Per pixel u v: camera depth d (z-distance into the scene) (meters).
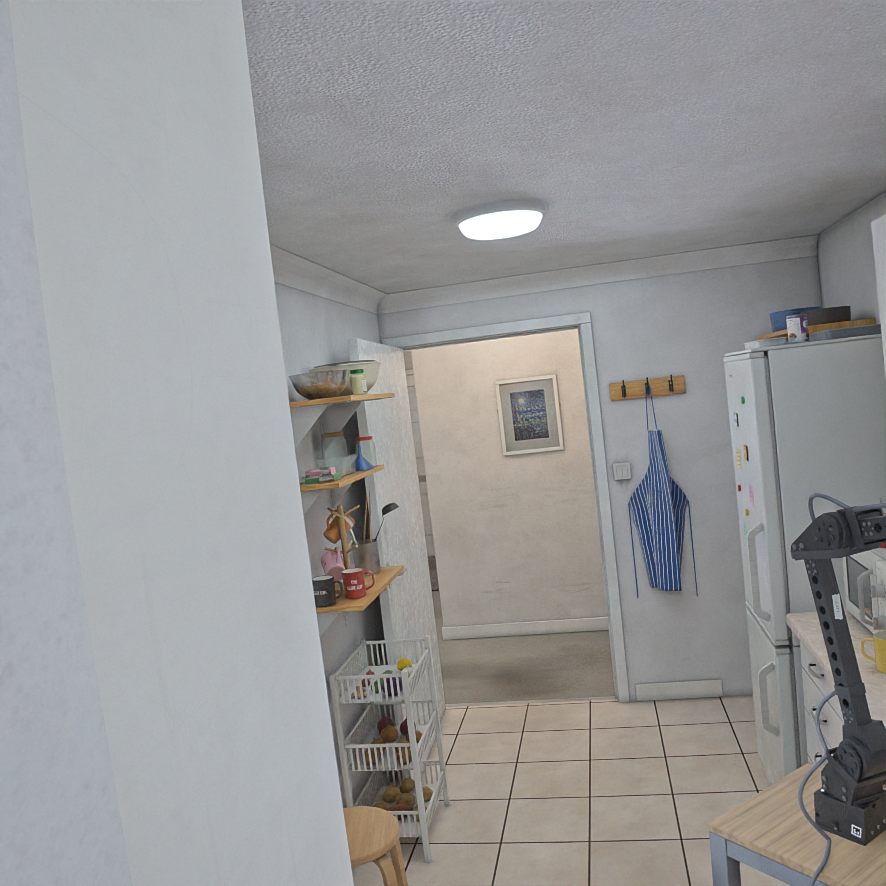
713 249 3.942
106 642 0.294
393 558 3.607
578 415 5.493
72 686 0.272
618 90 1.622
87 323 0.303
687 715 4.007
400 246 3.016
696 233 3.458
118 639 0.301
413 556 4.047
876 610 2.340
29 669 0.252
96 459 0.300
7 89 0.268
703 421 4.096
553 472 5.556
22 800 0.242
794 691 2.814
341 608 2.769
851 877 1.243
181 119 0.395
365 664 3.406
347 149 1.804
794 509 2.755
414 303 4.317
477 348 5.585
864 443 2.694
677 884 2.660
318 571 3.074
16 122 0.272
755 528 2.816
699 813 3.087
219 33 0.449
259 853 0.394
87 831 0.270
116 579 0.305
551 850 2.965
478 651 5.437
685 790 3.276
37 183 0.280
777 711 2.853
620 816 3.142
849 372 2.685
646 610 4.227
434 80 1.464
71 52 0.307
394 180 2.105
